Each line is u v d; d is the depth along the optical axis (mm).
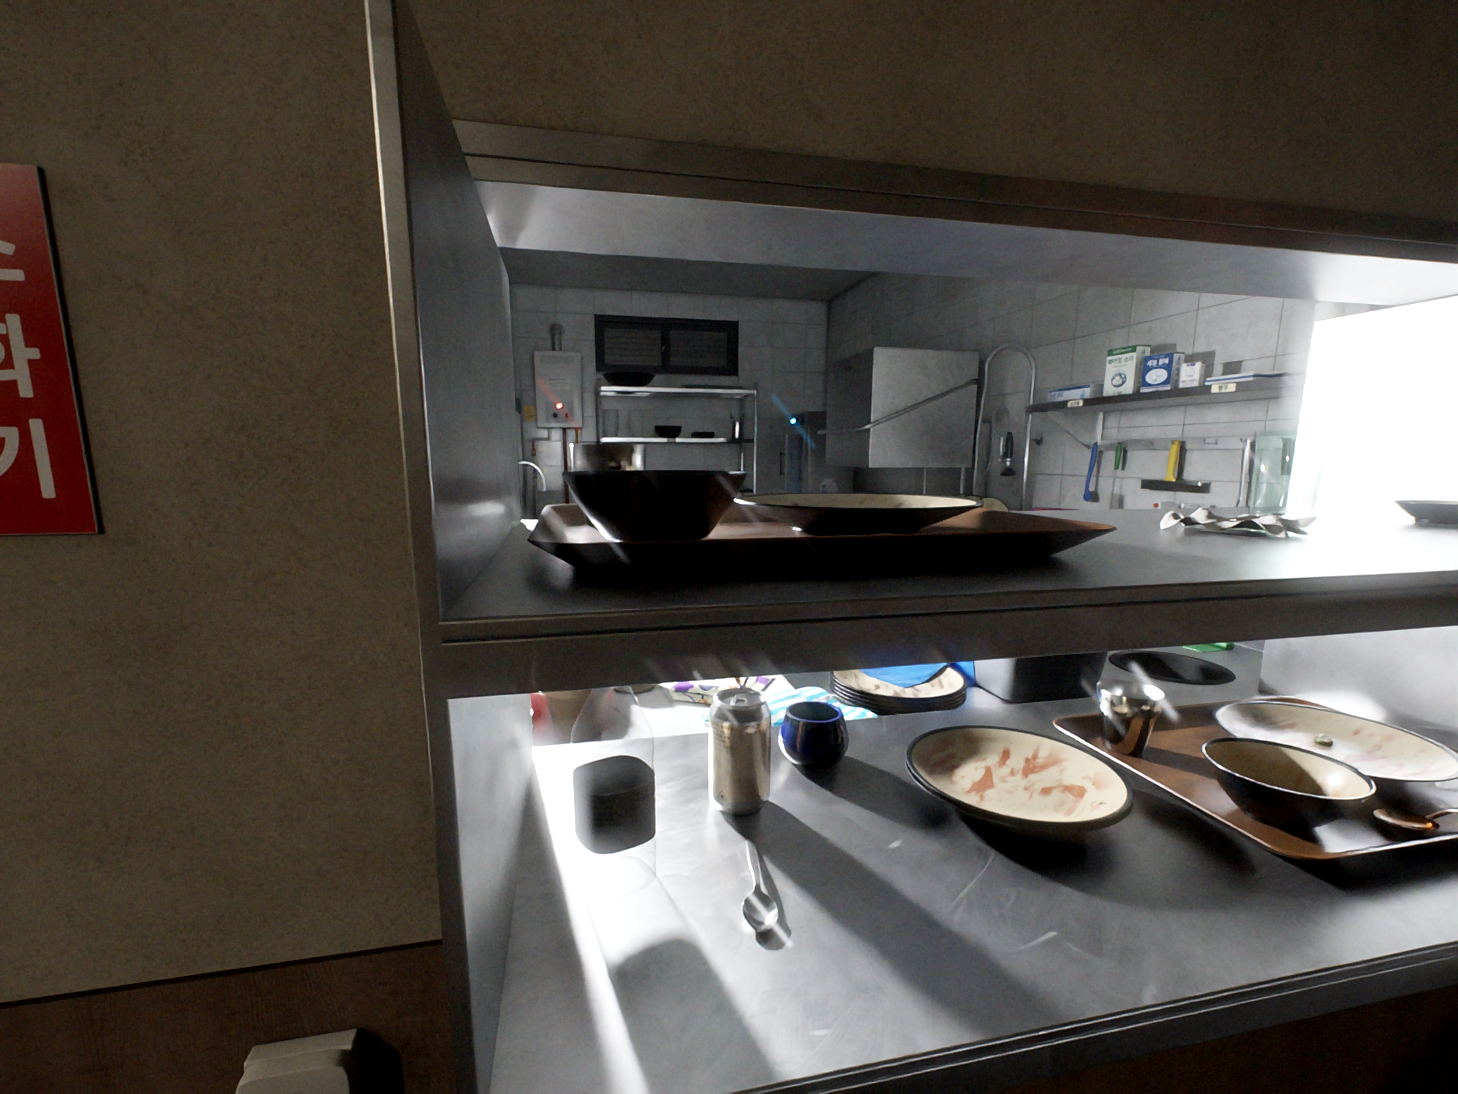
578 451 613
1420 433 850
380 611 522
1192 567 452
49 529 462
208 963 540
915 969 486
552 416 5160
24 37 416
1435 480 837
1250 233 624
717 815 694
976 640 371
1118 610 389
